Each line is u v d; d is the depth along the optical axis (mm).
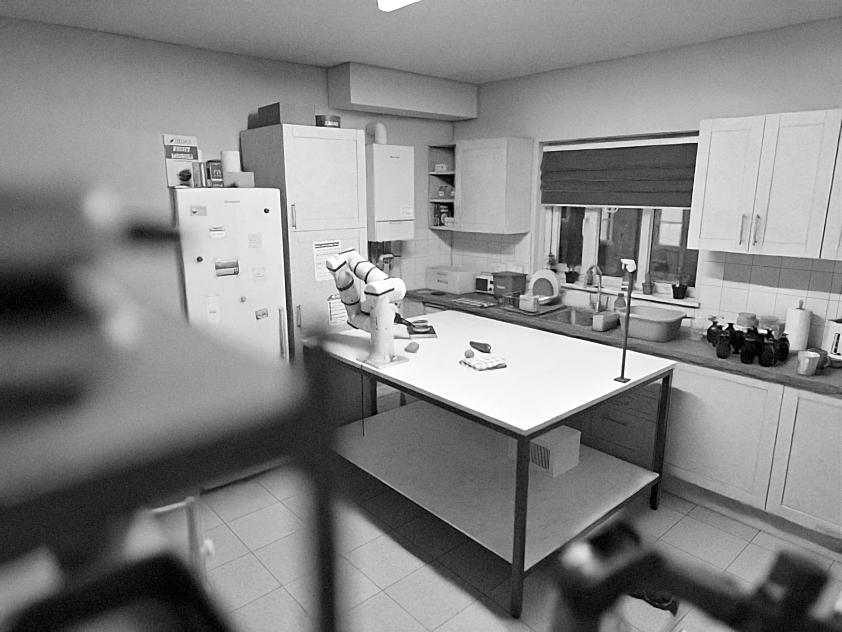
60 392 320
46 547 242
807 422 2690
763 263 3248
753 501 2930
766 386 2799
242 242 3183
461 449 3406
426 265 5003
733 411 2943
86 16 2811
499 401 2433
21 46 2870
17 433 274
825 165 2702
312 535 335
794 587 793
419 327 3484
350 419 3968
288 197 3358
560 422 2327
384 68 4009
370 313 2916
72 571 569
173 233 358
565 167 4144
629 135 3794
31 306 303
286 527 3011
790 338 3063
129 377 355
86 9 2701
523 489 2227
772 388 2779
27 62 2897
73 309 308
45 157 1598
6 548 232
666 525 3026
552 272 4218
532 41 3296
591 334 3486
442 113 4444
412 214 4415
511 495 2896
